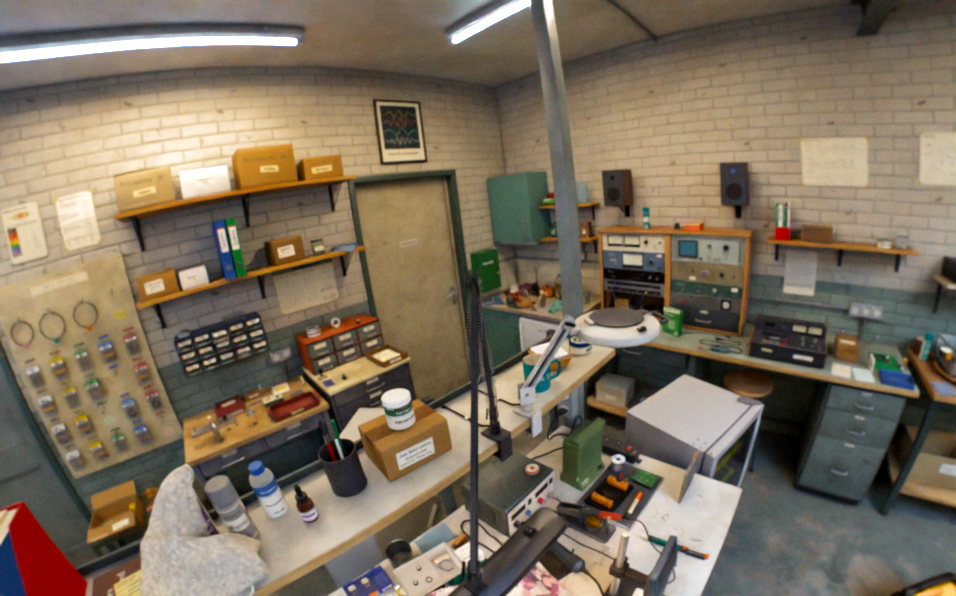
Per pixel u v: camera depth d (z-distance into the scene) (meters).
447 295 3.212
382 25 1.674
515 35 2.016
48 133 1.076
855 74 1.223
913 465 1.099
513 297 3.084
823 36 1.271
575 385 1.038
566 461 1.115
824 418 1.398
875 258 1.420
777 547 1.292
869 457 1.209
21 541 0.275
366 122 2.382
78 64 1.005
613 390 2.610
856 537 1.128
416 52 2.132
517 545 0.513
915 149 1.101
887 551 0.976
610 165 2.623
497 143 3.291
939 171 1.029
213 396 1.892
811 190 1.630
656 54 2.071
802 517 1.391
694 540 0.811
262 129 1.912
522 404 0.899
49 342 1.192
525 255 3.530
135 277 1.529
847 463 1.306
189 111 1.591
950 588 0.583
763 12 1.425
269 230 2.047
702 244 2.020
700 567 0.723
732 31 1.650
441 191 3.026
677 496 0.986
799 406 1.943
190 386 1.789
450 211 3.092
